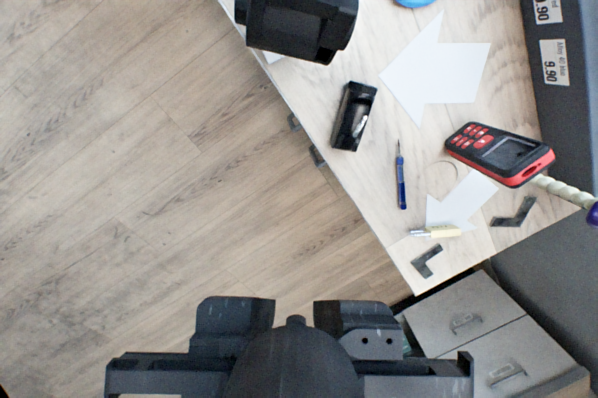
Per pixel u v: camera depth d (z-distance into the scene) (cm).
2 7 71.2
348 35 18.4
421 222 44.0
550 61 31.2
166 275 122.2
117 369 11.8
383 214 42.1
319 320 18.5
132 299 126.0
